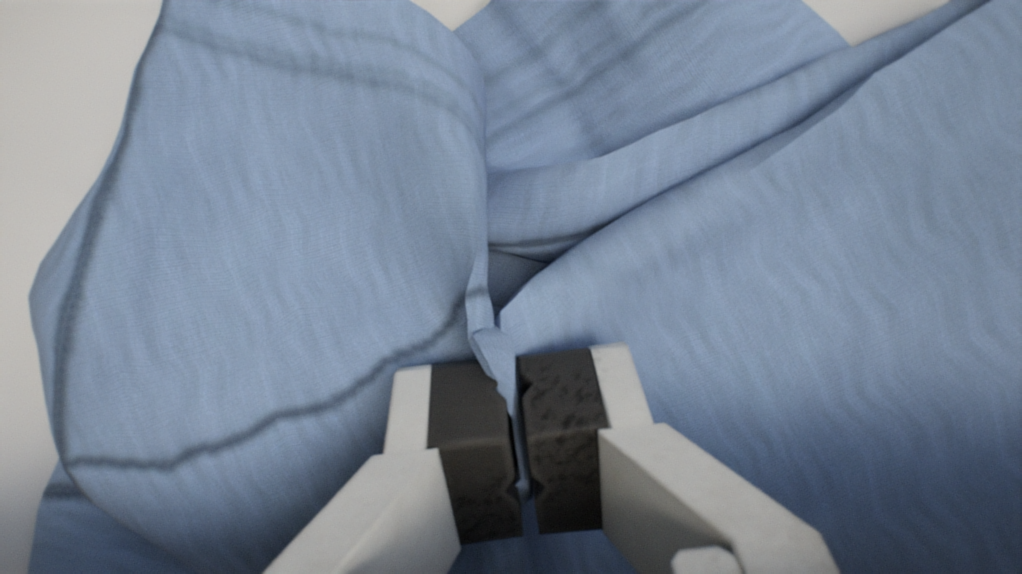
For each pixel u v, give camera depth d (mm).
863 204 96
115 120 109
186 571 110
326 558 65
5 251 110
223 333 92
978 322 93
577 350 89
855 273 98
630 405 79
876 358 98
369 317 97
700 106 106
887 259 97
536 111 112
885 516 95
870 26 111
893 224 96
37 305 87
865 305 98
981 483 93
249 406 90
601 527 86
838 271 98
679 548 70
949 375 94
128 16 102
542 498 83
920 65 90
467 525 85
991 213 92
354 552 65
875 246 97
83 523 108
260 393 91
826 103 98
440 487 79
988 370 93
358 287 98
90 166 110
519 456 83
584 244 96
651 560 77
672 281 97
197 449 89
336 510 70
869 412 97
